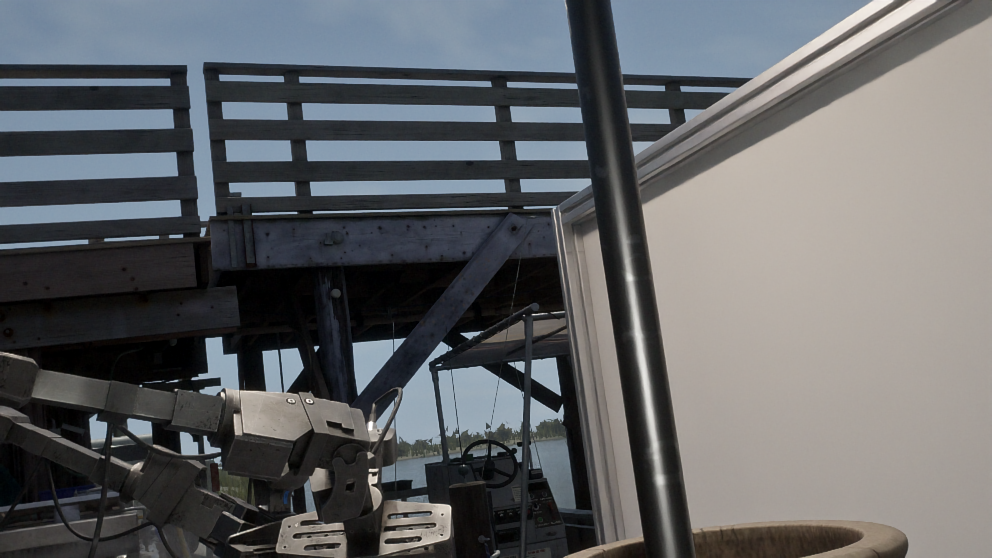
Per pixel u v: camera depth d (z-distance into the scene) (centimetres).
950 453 103.2
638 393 36.5
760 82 122.6
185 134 575.3
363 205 664.0
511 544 606.5
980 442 99.4
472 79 719.4
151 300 576.6
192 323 582.0
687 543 35.8
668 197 153.0
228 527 100.9
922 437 106.8
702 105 772.7
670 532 35.7
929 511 106.6
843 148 115.3
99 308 566.1
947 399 103.1
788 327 127.3
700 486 150.1
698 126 137.0
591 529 787.7
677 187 150.3
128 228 554.9
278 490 100.9
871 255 112.2
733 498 141.9
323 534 88.1
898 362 109.4
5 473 535.6
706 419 147.2
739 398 138.7
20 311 551.9
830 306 119.3
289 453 74.5
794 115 123.2
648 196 158.8
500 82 720.4
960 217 99.9
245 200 637.8
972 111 97.5
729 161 137.0
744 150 133.6
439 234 678.0
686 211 148.4
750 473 137.5
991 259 96.6
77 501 367.4
